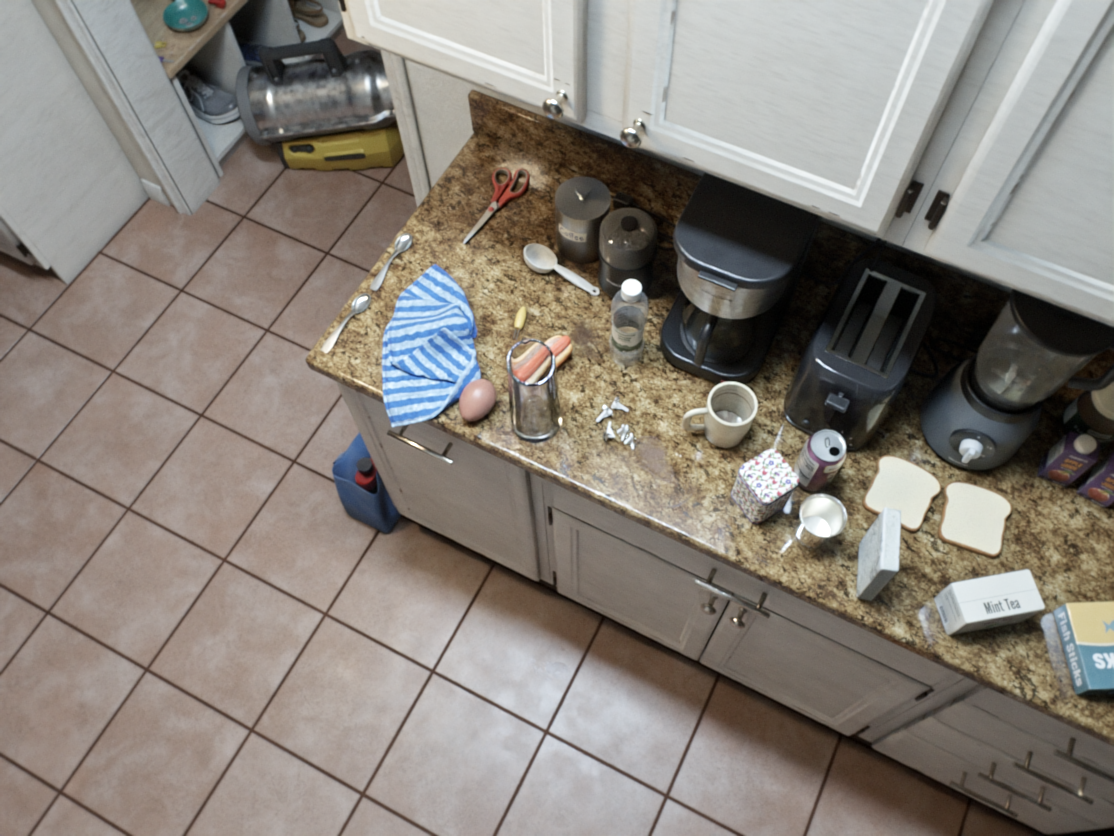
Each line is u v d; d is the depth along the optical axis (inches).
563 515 70.64
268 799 85.99
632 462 62.27
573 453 62.57
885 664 64.41
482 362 65.83
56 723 89.08
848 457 62.44
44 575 95.82
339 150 116.29
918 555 59.29
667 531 60.32
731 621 68.23
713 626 75.99
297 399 105.31
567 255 69.33
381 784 86.60
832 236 66.35
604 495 61.18
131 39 97.54
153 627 93.35
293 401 105.19
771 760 87.58
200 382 106.32
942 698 66.82
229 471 101.22
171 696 90.25
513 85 50.81
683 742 88.33
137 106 102.00
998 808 74.79
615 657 92.01
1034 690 55.42
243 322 110.06
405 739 88.44
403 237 70.73
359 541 97.54
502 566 96.38
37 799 85.96
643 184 71.31
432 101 76.30
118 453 102.20
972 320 66.69
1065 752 62.44
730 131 46.60
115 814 85.38
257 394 105.60
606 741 88.37
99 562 96.47
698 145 48.04
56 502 99.54
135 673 91.26
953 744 71.71
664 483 61.57
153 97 103.57
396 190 119.31
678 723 89.12
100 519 98.65
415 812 85.49
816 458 57.43
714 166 48.70
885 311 58.83
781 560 59.13
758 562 59.07
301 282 112.71
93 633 93.07
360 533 97.95
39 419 104.13
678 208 71.70
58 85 99.90
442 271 69.16
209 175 117.26
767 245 54.42
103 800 85.93
